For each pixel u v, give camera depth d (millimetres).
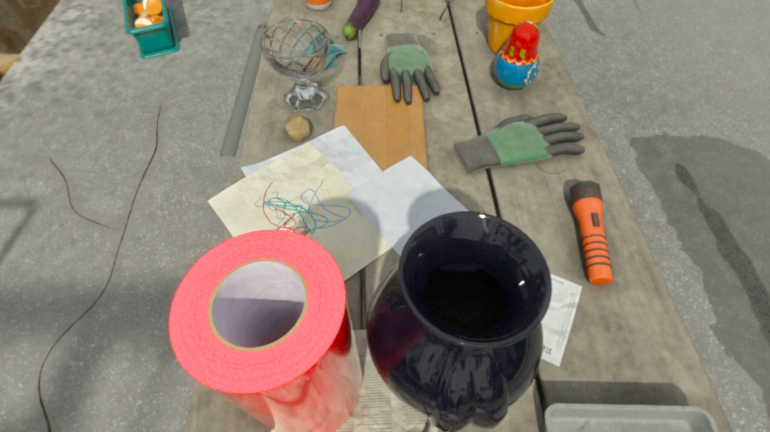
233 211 724
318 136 825
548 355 578
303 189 748
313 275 360
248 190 747
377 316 454
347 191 731
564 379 561
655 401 544
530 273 385
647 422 525
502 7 855
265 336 475
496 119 845
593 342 588
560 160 781
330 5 1091
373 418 536
